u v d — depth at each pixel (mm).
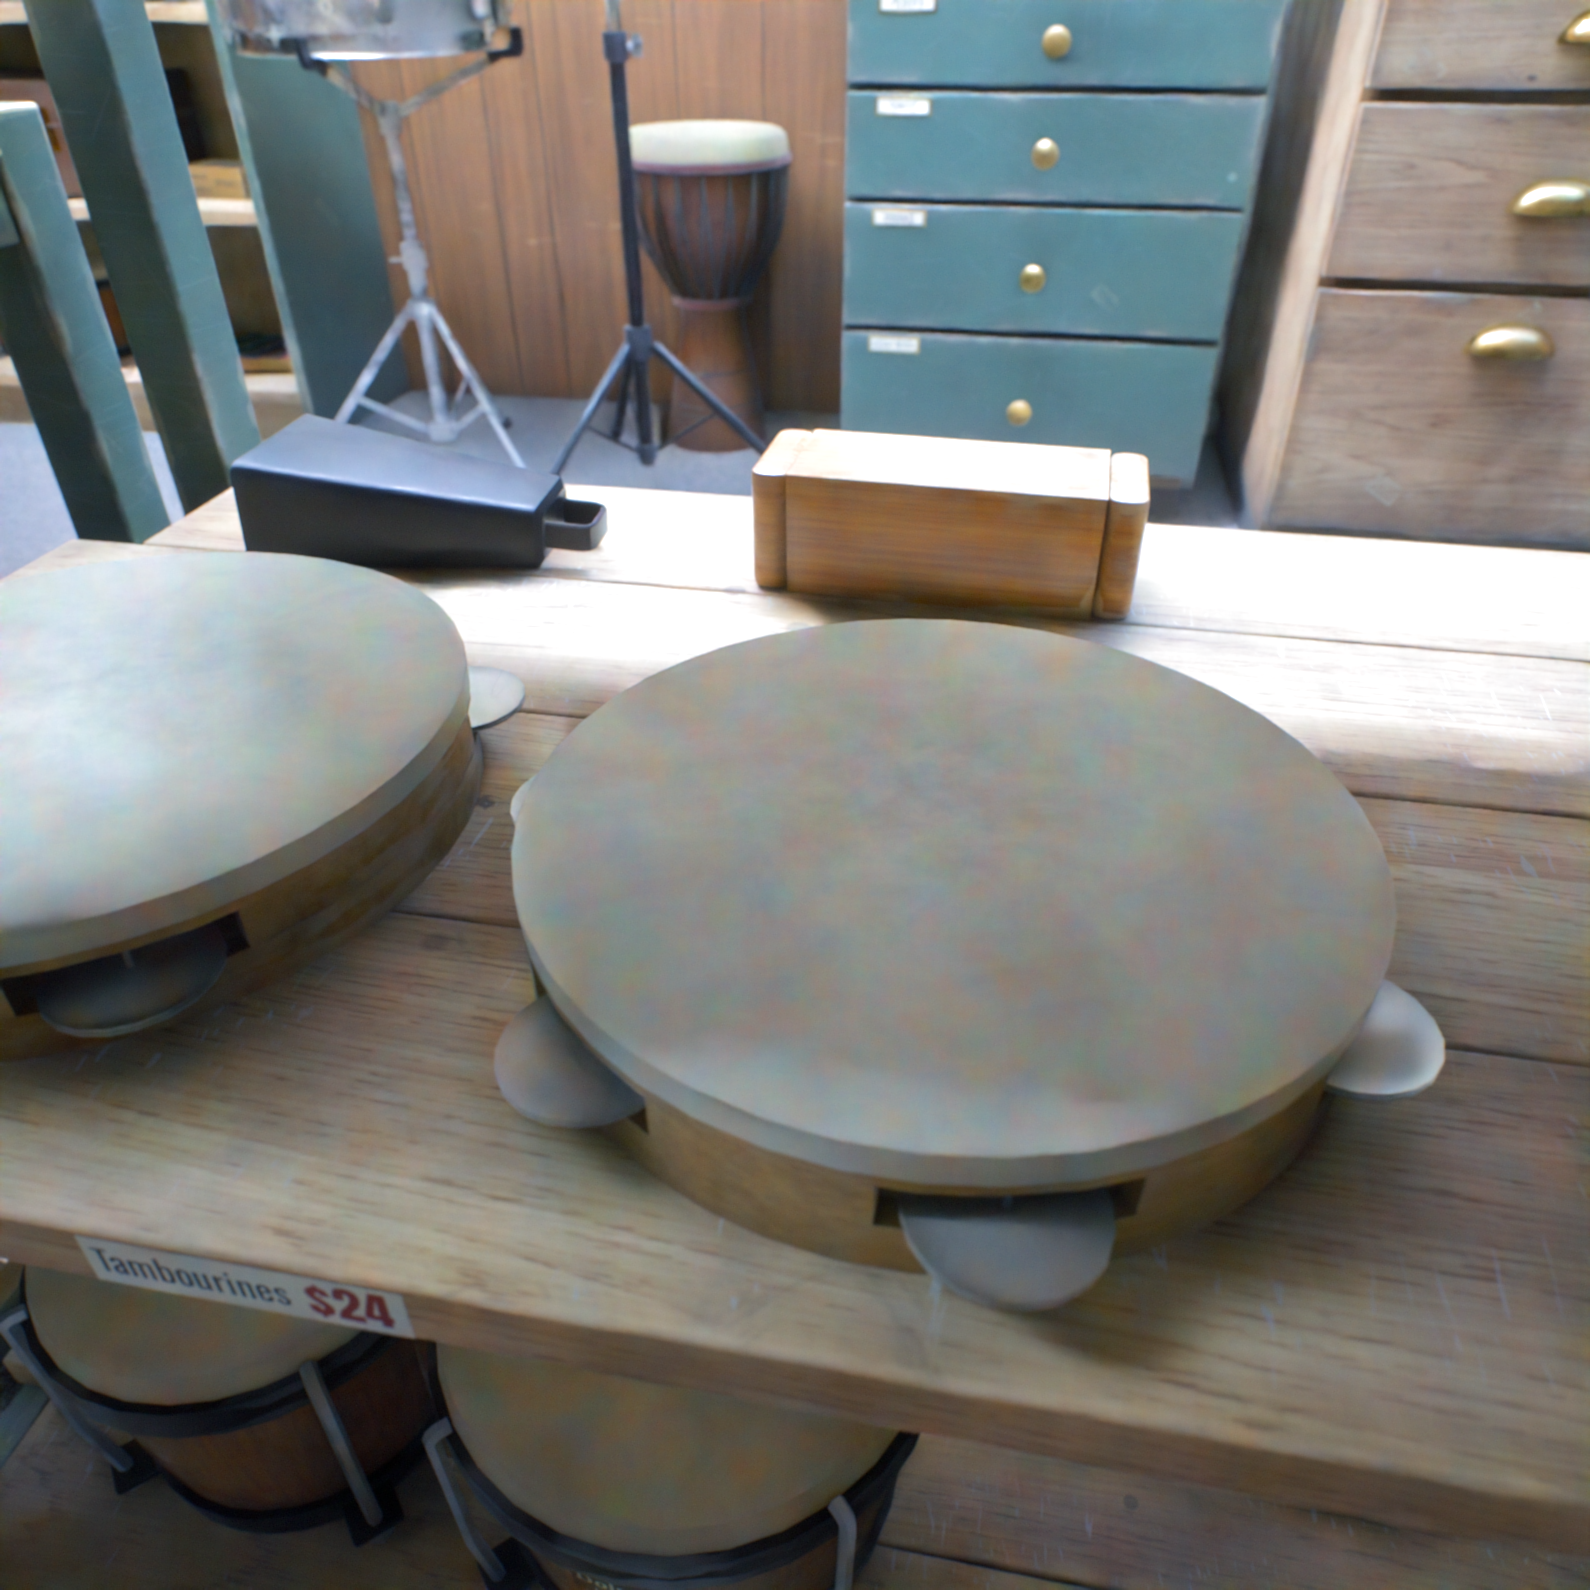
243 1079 325
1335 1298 270
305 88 2002
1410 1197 293
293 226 2010
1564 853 405
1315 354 1482
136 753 374
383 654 427
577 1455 443
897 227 1662
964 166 1604
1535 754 456
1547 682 501
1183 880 321
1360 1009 283
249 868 333
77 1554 565
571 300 2282
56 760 371
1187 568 596
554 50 2045
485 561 591
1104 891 317
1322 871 324
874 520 546
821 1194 266
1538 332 1417
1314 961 295
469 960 363
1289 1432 246
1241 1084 263
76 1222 288
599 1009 283
